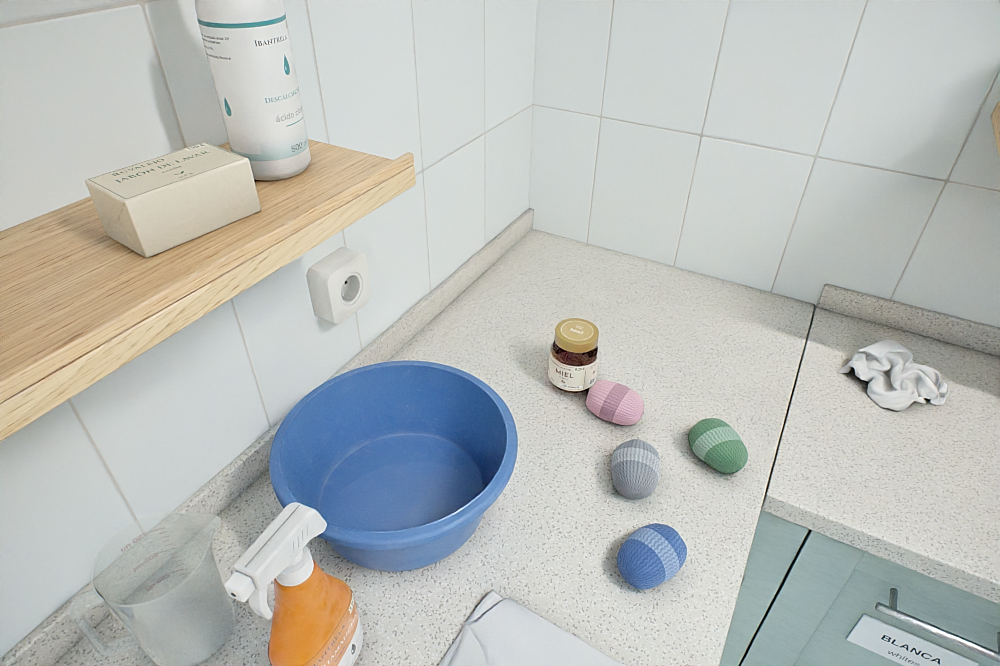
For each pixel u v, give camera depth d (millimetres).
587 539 794
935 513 834
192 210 488
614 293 1243
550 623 694
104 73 541
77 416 616
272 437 861
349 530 659
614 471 841
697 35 1075
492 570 757
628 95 1187
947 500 852
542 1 1171
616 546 787
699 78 1110
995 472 892
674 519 820
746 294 1248
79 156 544
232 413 802
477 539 791
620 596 733
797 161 1105
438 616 711
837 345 1121
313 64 743
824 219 1135
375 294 1002
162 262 470
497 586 741
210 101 639
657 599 731
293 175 594
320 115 778
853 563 886
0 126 486
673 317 1181
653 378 1042
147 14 557
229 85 531
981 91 931
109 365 399
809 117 1059
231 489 820
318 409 829
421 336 1123
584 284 1268
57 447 608
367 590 734
